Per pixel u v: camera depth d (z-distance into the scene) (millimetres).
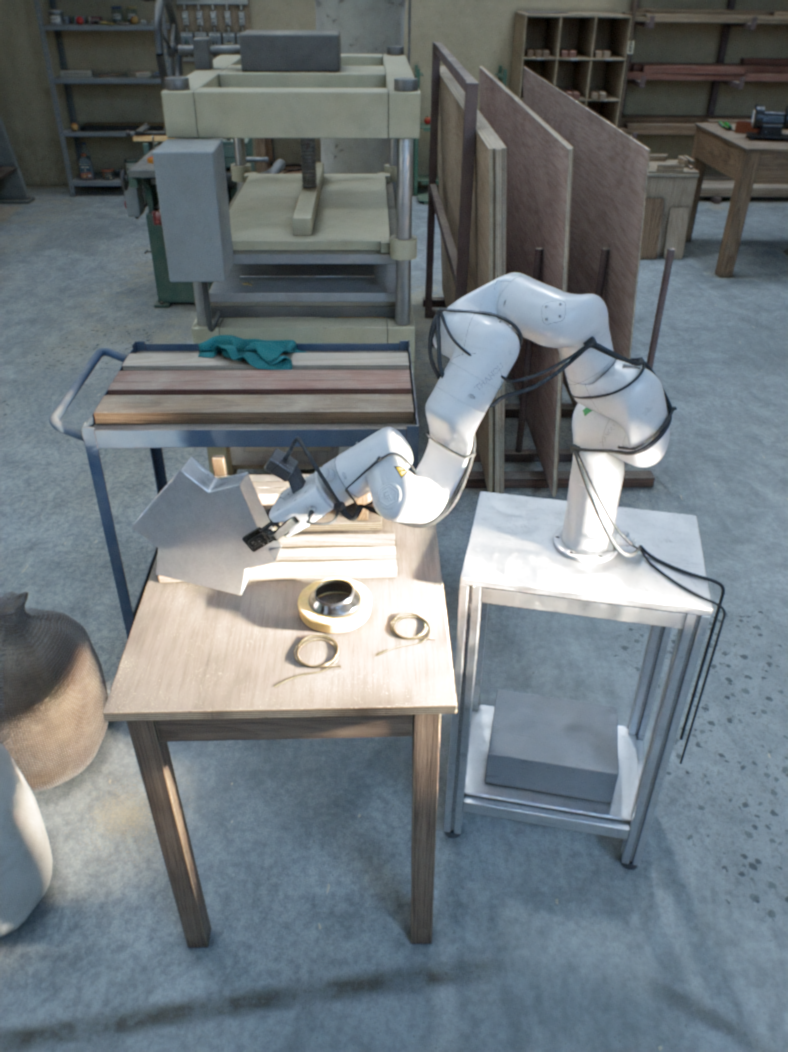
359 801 2083
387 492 1256
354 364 2311
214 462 1766
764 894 1880
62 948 1764
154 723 1387
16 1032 1623
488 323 1218
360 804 2075
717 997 1690
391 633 1481
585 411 1486
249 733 1403
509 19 7050
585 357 1336
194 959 1748
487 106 4301
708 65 7013
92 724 2082
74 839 1985
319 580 1606
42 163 7589
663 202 5762
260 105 2350
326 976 1721
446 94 3895
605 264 3059
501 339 1206
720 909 1849
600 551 1615
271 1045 1609
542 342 1268
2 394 4010
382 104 2356
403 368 2320
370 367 2316
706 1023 1648
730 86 7369
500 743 1914
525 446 3617
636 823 1838
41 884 1784
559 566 1599
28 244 6127
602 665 2493
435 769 1461
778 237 6450
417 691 1365
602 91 7329
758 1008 1672
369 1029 1635
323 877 1909
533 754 1888
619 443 1440
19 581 2806
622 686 2421
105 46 7088
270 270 2938
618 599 1523
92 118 7394
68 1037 1617
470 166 2855
